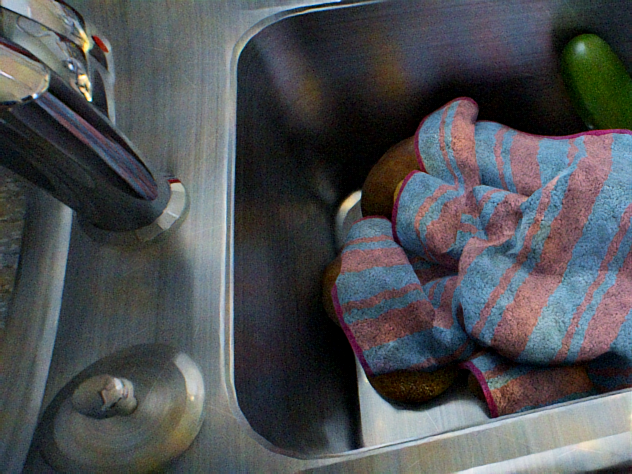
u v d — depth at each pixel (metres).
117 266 0.289
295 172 0.436
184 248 0.295
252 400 0.280
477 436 0.256
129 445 0.241
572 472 0.249
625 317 0.358
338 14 0.391
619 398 0.266
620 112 0.447
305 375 0.360
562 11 0.431
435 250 0.402
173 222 0.295
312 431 0.347
